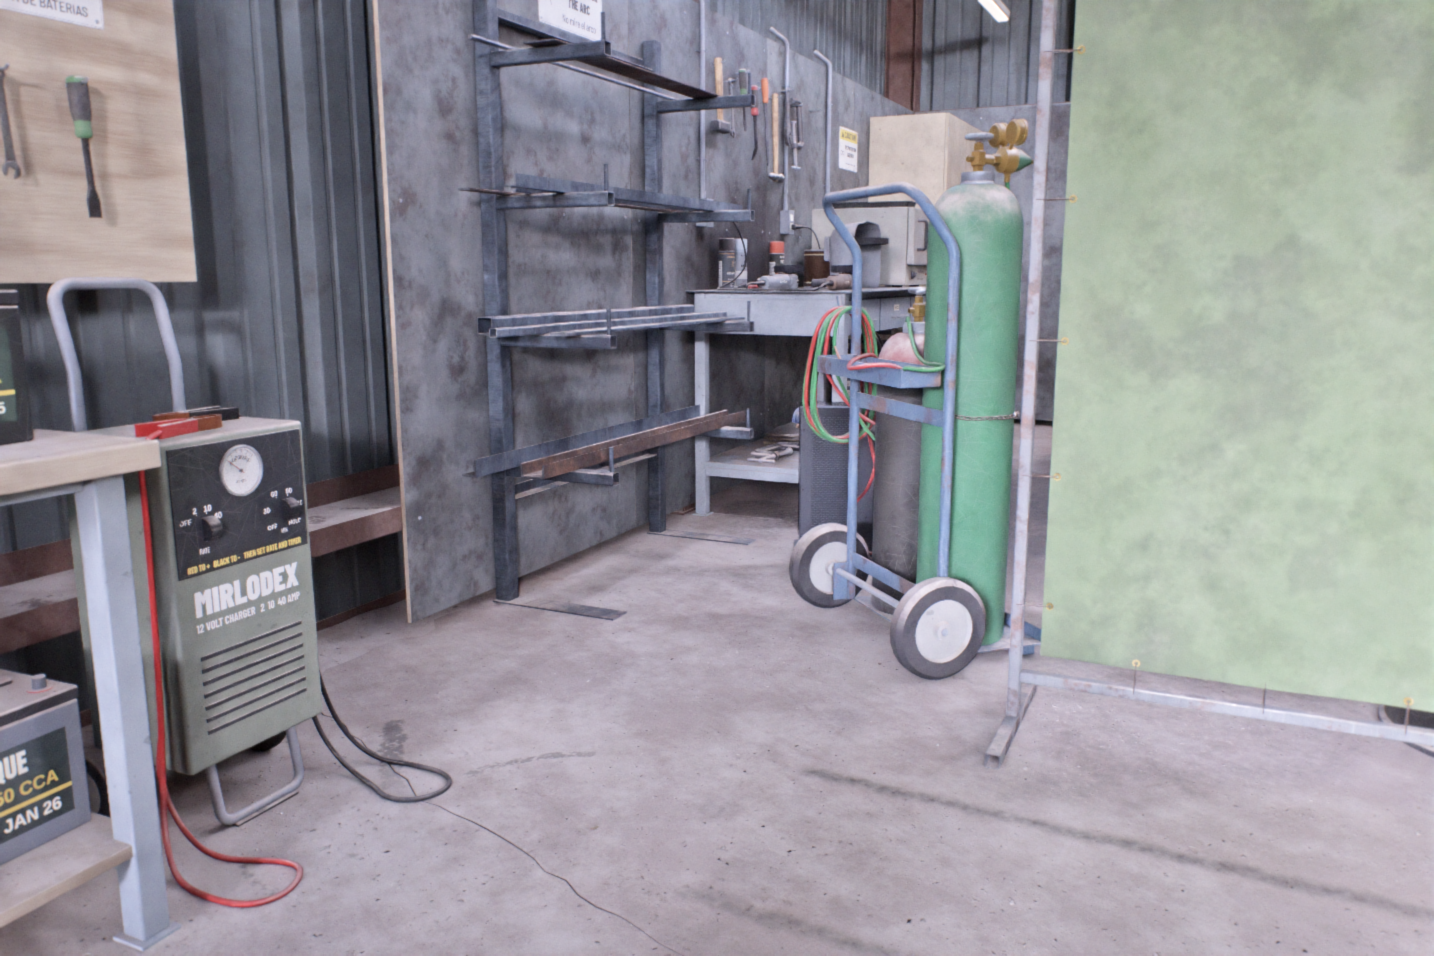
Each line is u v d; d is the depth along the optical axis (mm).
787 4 5456
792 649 2814
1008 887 1722
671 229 4064
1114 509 2166
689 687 2556
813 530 3107
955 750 2217
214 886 1727
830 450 3523
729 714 2400
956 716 2388
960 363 2596
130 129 2061
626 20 3659
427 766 2126
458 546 3059
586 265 3551
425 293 2852
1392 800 2004
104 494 1462
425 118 2801
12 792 1495
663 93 3929
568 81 3375
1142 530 2149
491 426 3131
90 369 2280
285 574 1970
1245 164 1968
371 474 3024
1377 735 2020
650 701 2473
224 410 1980
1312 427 1988
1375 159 1881
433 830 1901
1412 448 1931
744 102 3641
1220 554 2095
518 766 2147
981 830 1899
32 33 1881
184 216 2181
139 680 1532
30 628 1978
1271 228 1964
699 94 3646
